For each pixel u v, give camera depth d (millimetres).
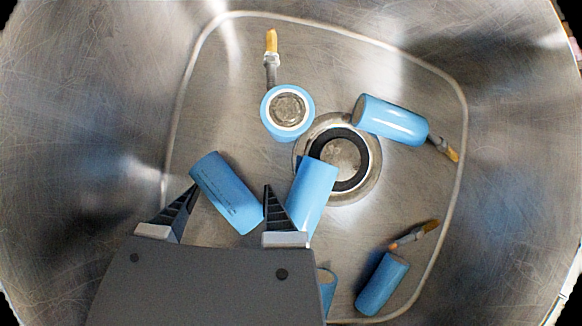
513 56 86
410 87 186
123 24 79
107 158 103
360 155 187
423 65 185
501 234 111
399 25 145
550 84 50
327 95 184
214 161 157
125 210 128
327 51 182
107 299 57
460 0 79
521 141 103
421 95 187
